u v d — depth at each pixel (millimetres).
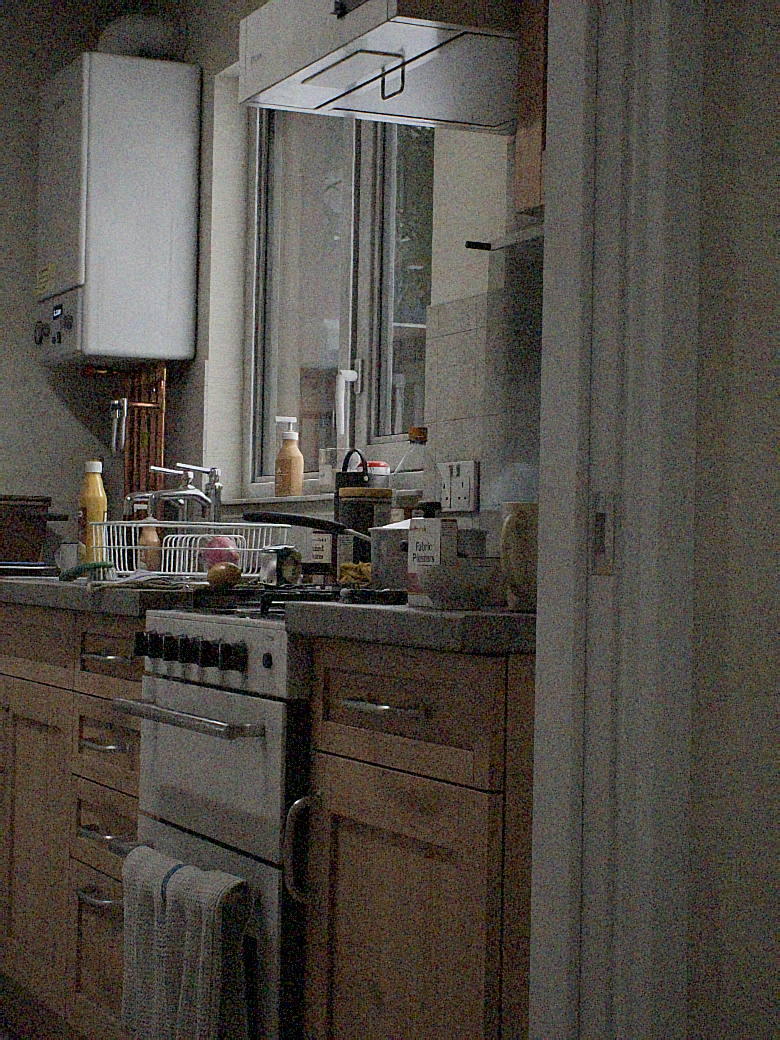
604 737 1566
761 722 1614
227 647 2736
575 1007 1587
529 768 2174
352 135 4251
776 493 1622
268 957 2620
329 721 2570
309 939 2592
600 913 1564
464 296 3560
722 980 1597
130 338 4778
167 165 4819
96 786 3468
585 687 1594
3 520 4897
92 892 3441
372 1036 2428
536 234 3230
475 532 3105
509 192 3399
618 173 1570
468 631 2133
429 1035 2287
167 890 2746
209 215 4799
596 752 1576
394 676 2380
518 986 2167
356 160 4251
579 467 1593
